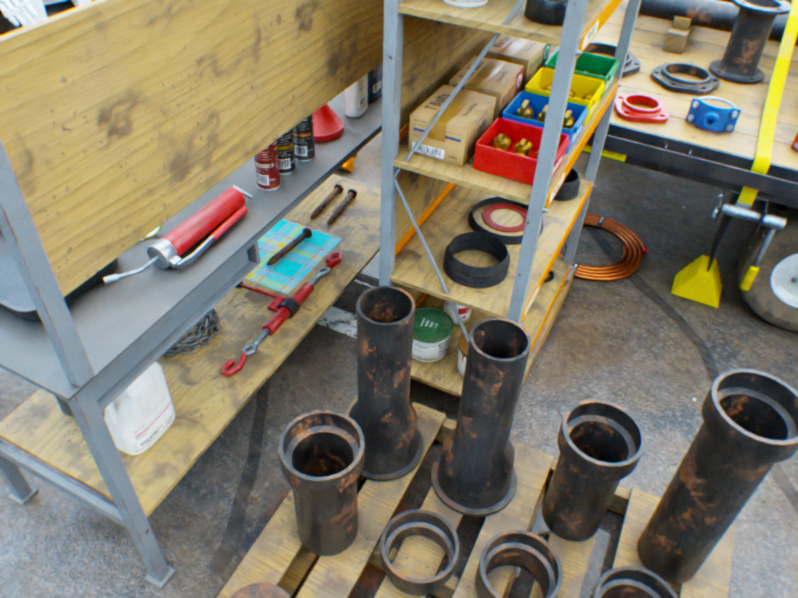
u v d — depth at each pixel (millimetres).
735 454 1384
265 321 2228
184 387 2001
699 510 1559
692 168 2357
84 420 1358
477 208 2306
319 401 2360
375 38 1898
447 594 1797
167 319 1509
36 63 968
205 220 1608
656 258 3062
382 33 1926
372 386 1789
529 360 2424
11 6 1666
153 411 1791
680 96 2655
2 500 2019
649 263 3032
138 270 1481
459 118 1713
